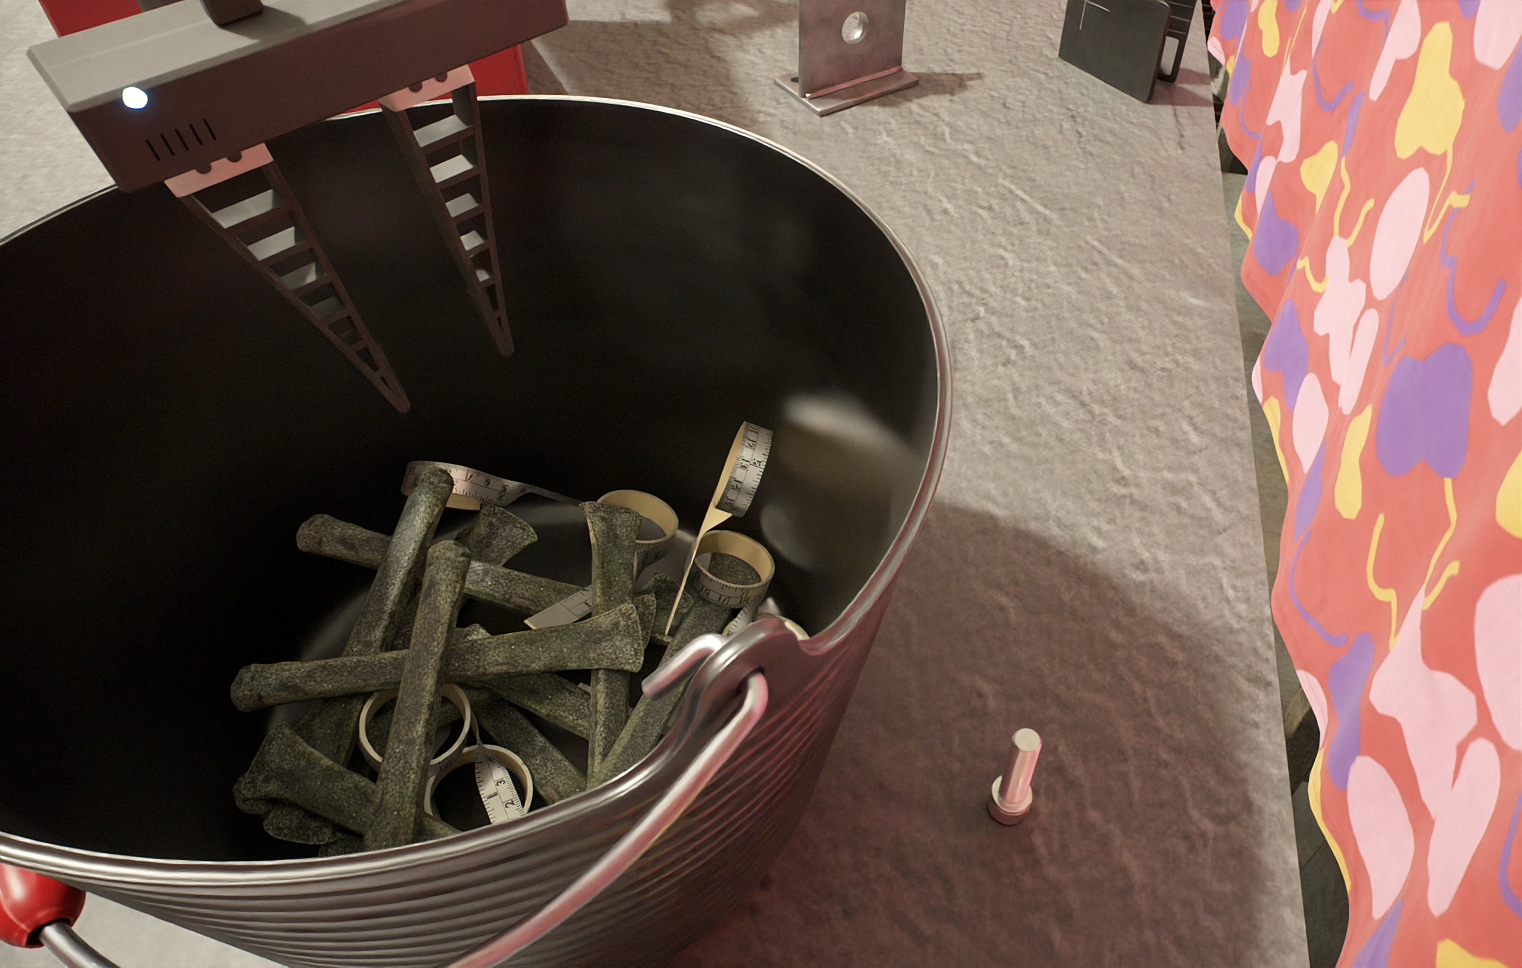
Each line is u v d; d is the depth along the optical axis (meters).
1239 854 0.468
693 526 0.568
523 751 0.460
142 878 0.217
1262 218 0.740
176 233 0.410
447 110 0.446
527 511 0.567
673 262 0.483
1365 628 0.473
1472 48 0.459
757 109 0.902
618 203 0.475
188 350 0.424
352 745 0.434
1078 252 0.785
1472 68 0.457
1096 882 0.455
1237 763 0.500
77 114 0.239
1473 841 0.341
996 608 0.554
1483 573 0.361
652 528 0.569
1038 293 0.747
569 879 0.273
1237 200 2.084
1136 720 0.512
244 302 0.437
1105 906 0.448
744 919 0.434
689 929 0.391
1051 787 0.485
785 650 0.245
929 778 0.484
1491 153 0.406
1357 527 0.481
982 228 0.799
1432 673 0.393
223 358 0.437
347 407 0.489
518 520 0.508
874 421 0.416
